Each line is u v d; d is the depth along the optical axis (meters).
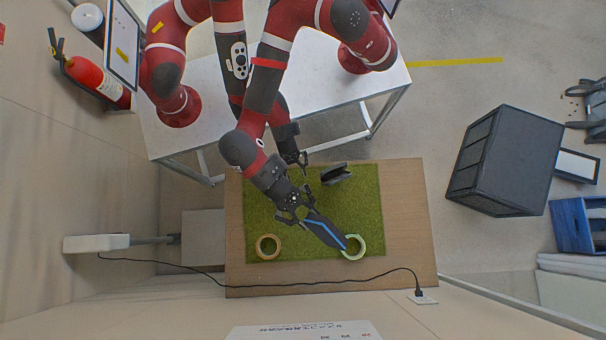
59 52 1.246
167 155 1.361
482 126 2.063
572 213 1.997
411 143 2.282
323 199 1.307
